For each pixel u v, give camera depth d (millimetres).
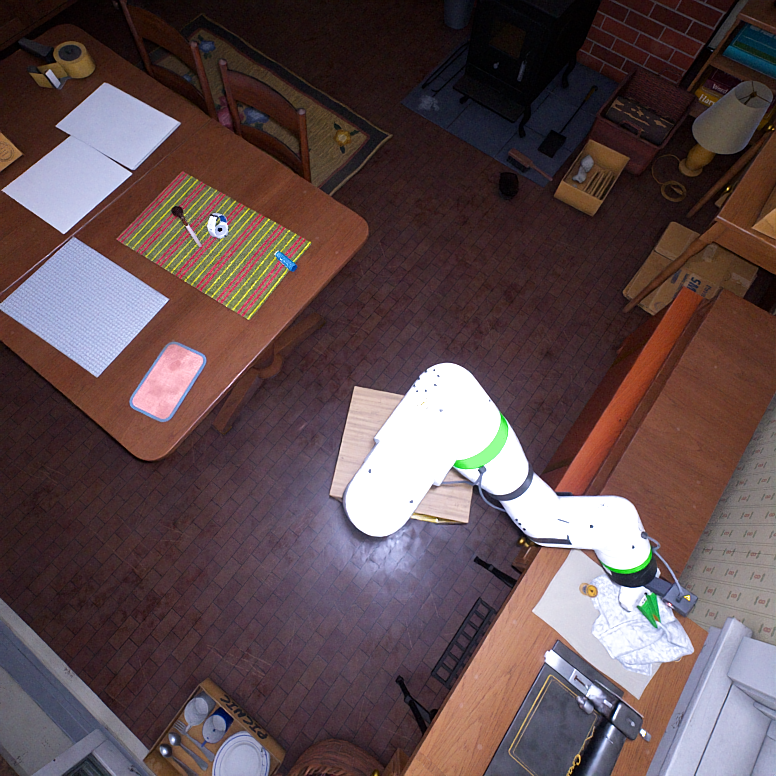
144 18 1526
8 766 1621
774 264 1588
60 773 1411
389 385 2088
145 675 1708
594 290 2266
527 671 1072
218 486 1930
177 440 1228
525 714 1039
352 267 2280
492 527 1900
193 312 1349
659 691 1066
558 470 1672
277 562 1840
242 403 1946
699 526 1333
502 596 1817
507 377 2111
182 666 1719
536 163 2505
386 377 2100
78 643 1737
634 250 2345
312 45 2763
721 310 1560
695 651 1094
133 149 1528
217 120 1673
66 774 1431
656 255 2302
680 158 2541
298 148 2503
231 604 1788
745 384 1476
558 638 1096
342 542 1869
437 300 2231
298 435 2006
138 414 1248
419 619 1784
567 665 1071
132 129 1555
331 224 1457
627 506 837
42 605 1776
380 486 627
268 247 1421
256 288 1374
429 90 2660
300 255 1414
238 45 2730
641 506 1348
